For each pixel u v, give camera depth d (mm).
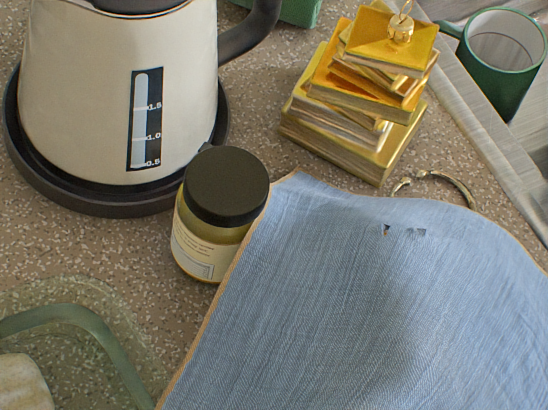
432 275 976
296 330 973
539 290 1086
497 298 1001
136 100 999
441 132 1184
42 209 1092
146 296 1064
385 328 933
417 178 1155
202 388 960
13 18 1187
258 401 946
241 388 957
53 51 984
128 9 930
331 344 953
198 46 996
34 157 1100
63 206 1093
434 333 931
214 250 1023
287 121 1143
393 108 1074
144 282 1070
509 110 1384
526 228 1143
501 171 1165
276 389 948
